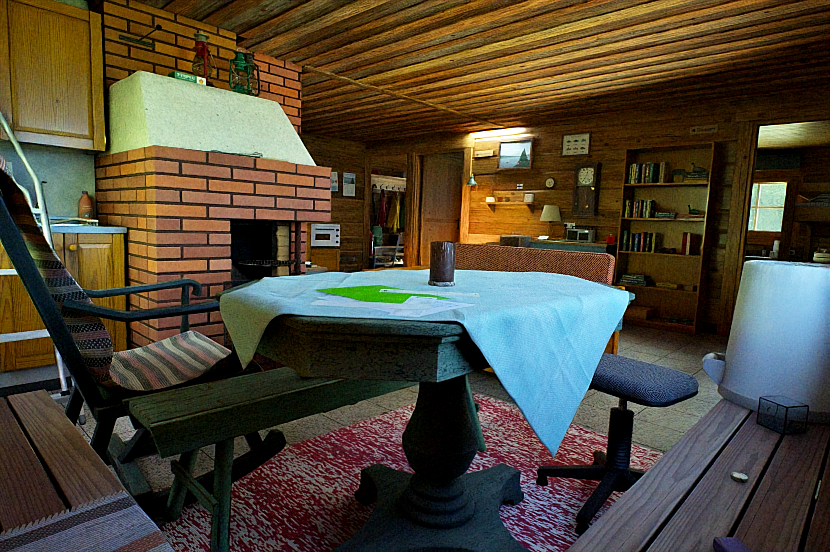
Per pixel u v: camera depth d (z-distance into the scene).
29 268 1.315
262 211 2.935
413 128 6.798
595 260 3.266
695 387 1.627
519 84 4.466
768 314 1.450
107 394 1.537
